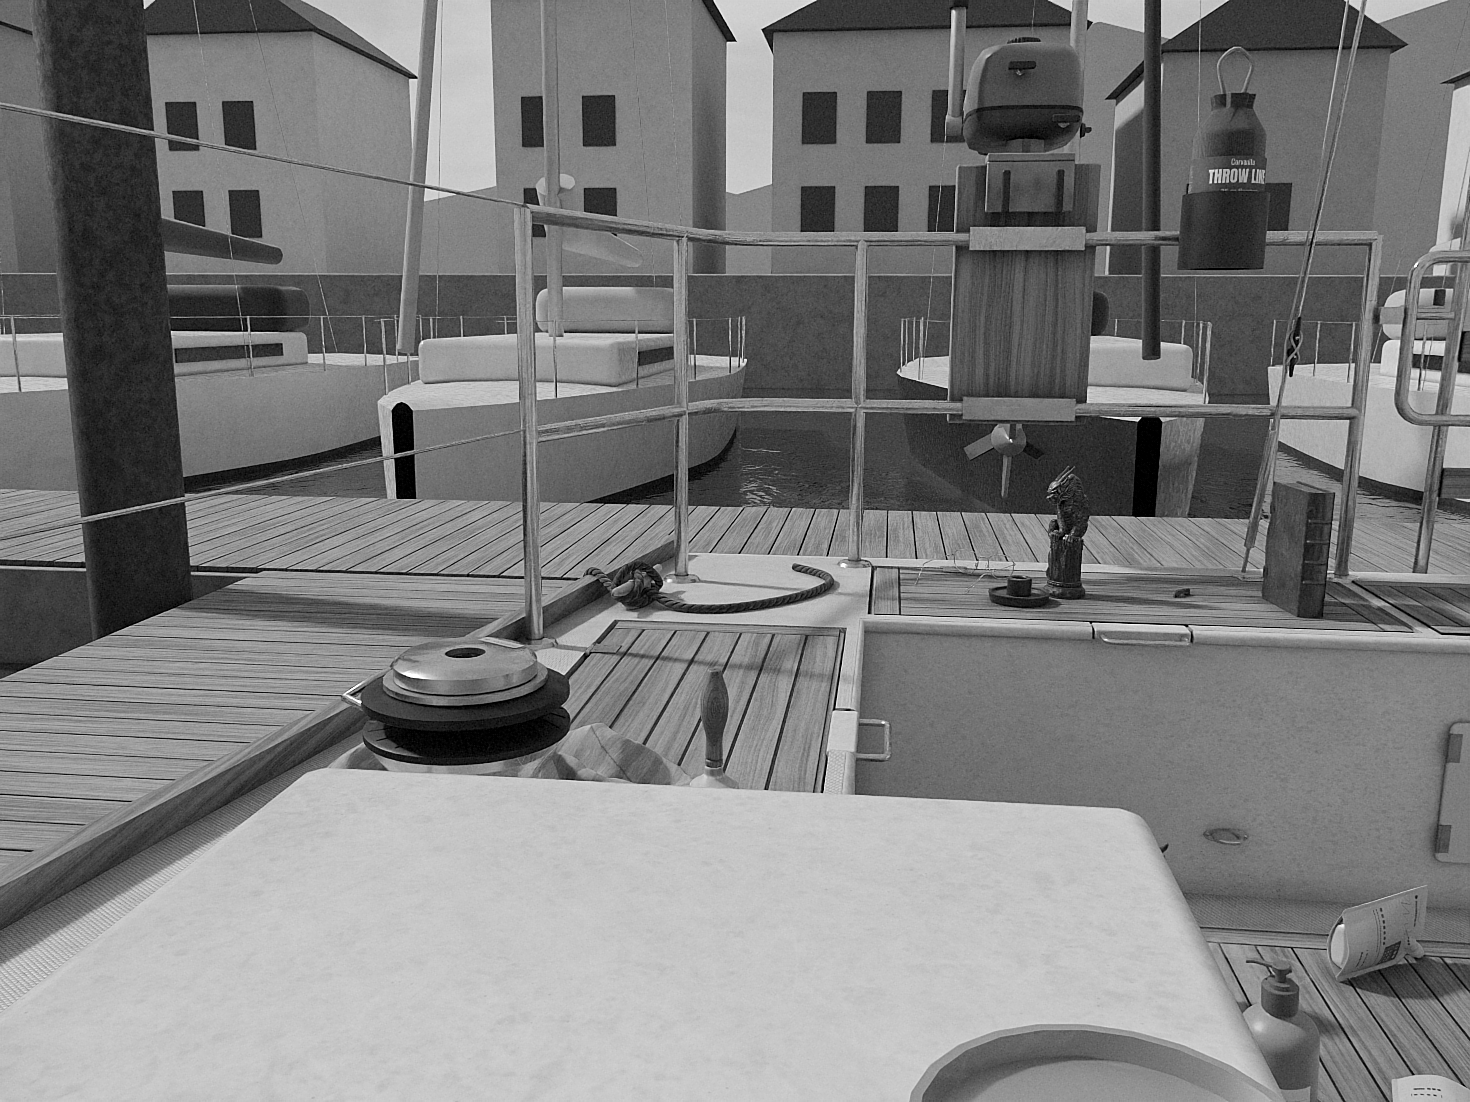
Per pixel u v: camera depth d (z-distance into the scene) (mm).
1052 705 1935
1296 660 1876
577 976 420
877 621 1937
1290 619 1954
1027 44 2209
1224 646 1885
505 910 466
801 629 1875
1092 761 1945
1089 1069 184
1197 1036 387
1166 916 464
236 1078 363
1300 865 1937
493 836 531
